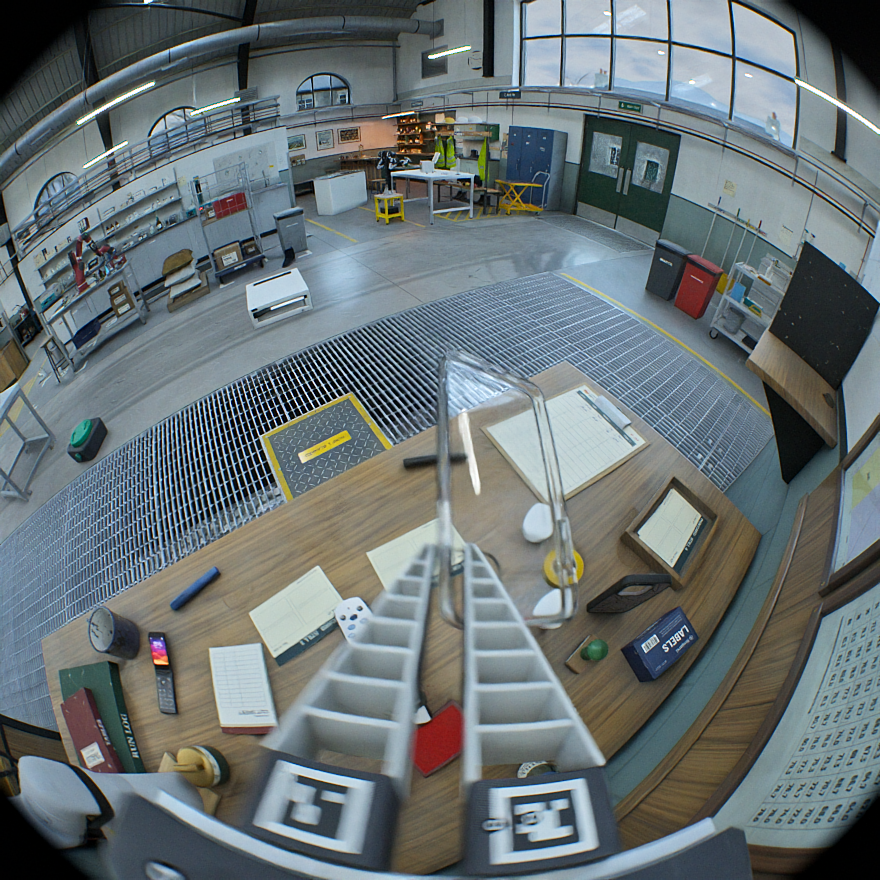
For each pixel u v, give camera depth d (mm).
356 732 59
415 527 578
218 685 370
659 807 140
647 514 571
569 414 741
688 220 3796
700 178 3148
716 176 2894
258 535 558
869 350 325
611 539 554
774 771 70
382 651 83
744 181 2545
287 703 377
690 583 484
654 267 3083
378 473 649
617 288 3260
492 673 84
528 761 61
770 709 135
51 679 248
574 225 5056
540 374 838
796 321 554
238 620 454
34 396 2436
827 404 462
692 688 346
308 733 59
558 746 58
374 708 73
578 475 637
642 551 514
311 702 63
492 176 6422
